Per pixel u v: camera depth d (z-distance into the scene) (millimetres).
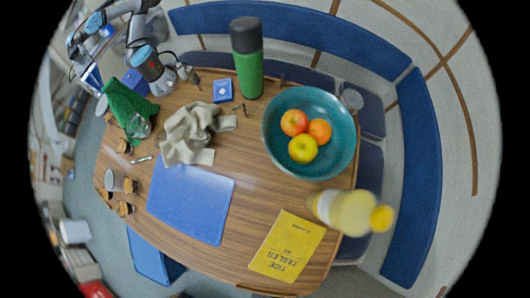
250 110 462
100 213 893
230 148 426
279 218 359
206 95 480
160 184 382
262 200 385
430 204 287
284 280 298
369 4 357
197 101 458
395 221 500
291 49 852
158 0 220
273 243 337
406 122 571
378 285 316
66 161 795
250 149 426
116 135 435
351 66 801
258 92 438
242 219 368
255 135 438
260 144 430
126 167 397
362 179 659
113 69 666
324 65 891
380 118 769
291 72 845
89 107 1384
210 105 418
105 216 897
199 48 1000
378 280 361
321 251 336
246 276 312
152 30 616
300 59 914
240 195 388
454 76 191
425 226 264
